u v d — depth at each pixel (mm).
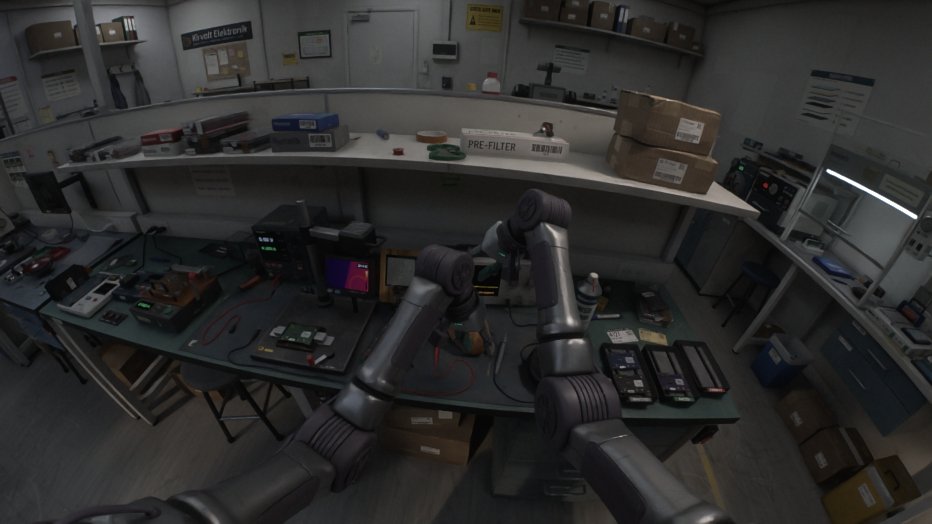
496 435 1195
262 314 811
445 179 970
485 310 567
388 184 993
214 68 3484
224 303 829
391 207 1042
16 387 1056
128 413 1124
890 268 891
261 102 844
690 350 816
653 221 990
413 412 1046
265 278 943
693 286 2480
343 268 744
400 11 3137
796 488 1090
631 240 1041
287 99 839
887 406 810
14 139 868
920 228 743
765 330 1867
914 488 670
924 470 771
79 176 984
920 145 927
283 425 1290
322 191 1021
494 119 851
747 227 1973
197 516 178
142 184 1028
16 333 1137
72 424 1029
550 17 2869
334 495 1084
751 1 2030
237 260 1012
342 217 1075
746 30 2217
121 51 2538
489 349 613
